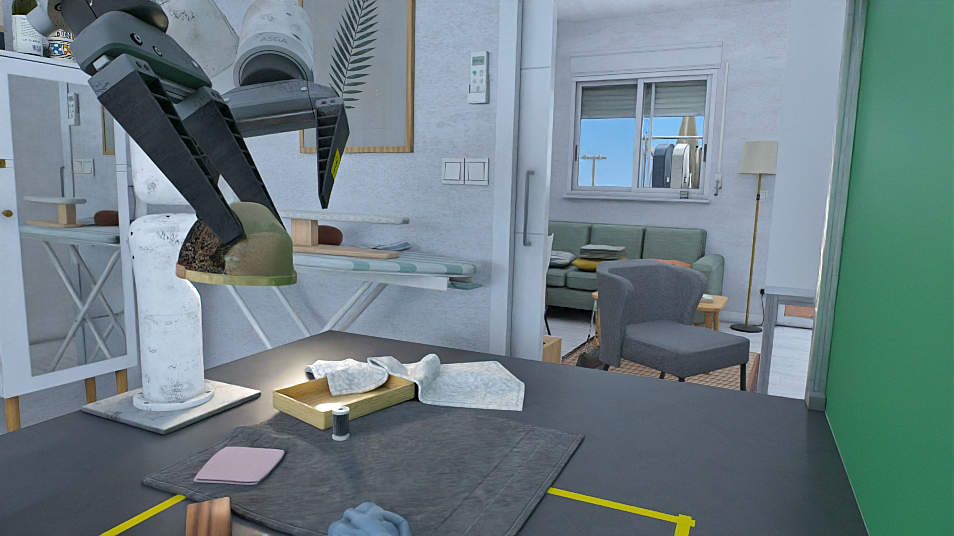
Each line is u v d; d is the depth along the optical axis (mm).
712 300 3640
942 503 457
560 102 5646
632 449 883
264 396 1057
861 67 995
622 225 5253
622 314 2554
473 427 939
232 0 2305
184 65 423
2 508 667
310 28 642
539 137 1805
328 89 537
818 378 1085
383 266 1640
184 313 958
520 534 656
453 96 1891
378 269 1645
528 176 1795
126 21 375
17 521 643
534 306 1878
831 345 1060
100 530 634
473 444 876
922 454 516
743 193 4983
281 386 1112
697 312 4426
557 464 819
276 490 726
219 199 374
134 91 355
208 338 2607
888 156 750
